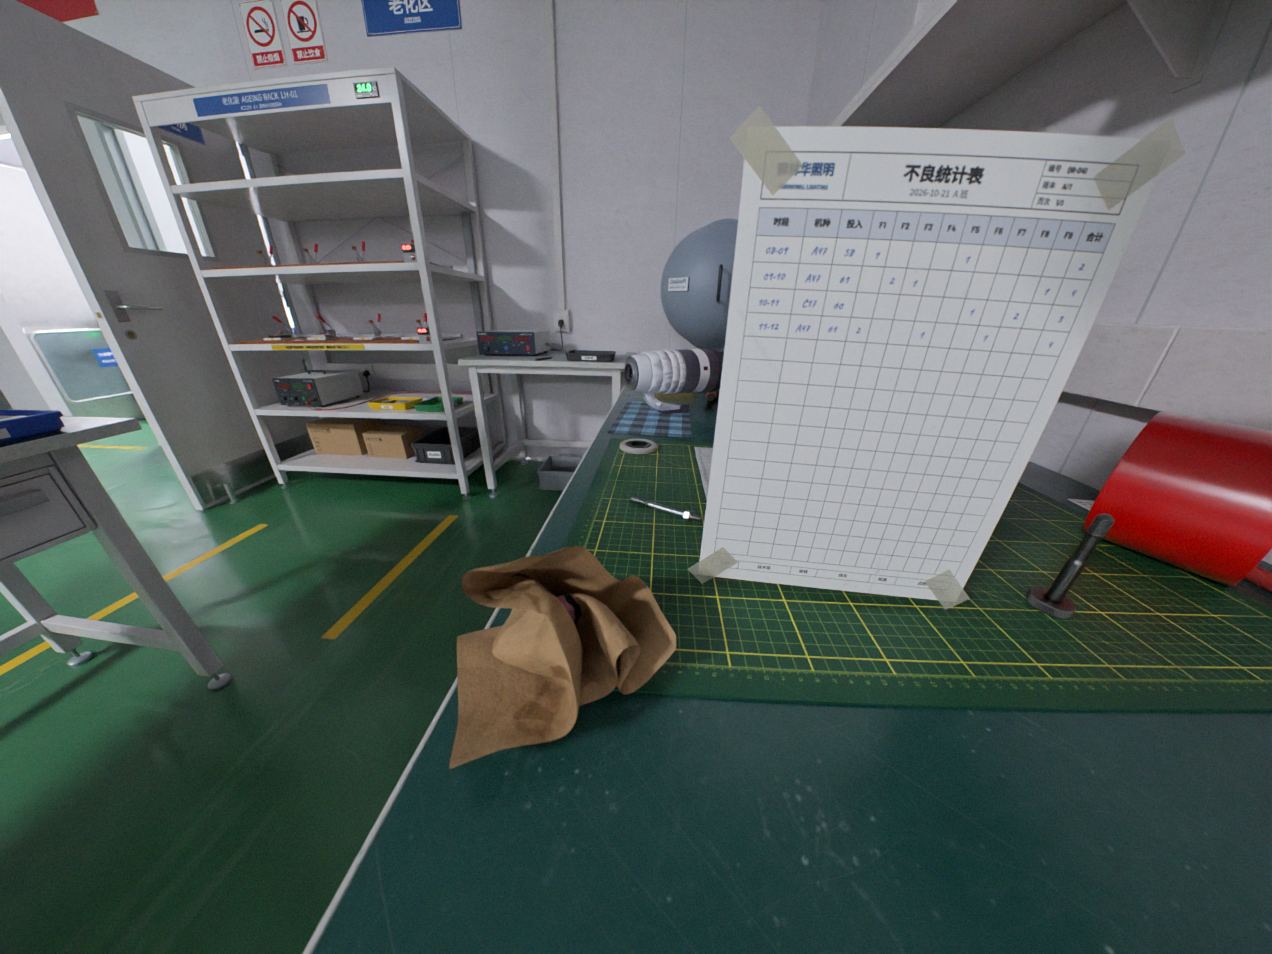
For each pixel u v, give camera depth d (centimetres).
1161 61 40.3
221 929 53.1
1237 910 11.1
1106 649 22.0
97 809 65.5
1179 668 20.5
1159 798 14.5
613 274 200.4
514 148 177.5
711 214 184.9
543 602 17.7
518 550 156.1
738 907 12.0
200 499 175.0
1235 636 22.7
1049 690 19.4
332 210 176.3
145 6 156.0
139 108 128.1
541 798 15.0
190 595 122.6
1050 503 42.1
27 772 69.6
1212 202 36.7
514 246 197.2
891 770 16.1
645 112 168.0
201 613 115.3
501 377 229.7
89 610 113.0
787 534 24.9
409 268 150.2
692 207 184.2
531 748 16.9
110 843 61.0
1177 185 39.7
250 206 164.2
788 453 22.5
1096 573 29.4
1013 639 22.9
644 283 201.4
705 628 23.8
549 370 168.8
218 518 171.1
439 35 158.8
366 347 165.9
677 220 187.2
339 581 133.6
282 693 92.0
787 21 149.7
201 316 171.4
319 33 159.5
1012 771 15.9
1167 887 11.8
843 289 18.3
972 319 17.9
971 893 12.1
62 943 49.1
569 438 244.6
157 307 149.1
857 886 12.5
